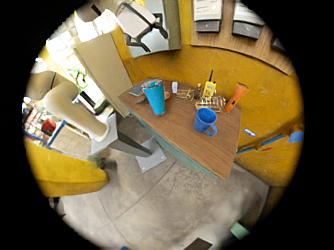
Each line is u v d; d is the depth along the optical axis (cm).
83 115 18.7
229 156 19.4
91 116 22.9
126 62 81.5
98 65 62.3
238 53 15.2
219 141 23.8
